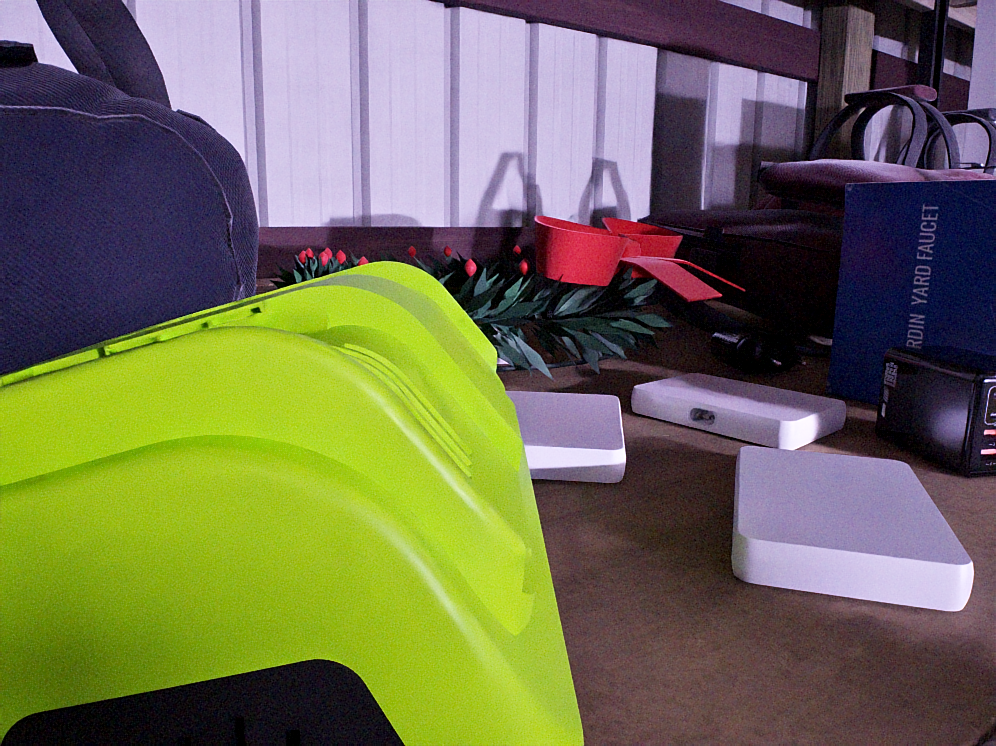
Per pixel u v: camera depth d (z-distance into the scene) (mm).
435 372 167
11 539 93
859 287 454
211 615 94
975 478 320
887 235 433
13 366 274
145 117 294
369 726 98
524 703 100
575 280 465
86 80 303
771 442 360
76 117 283
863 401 458
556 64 1584
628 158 1753
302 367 98
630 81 1713
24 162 269
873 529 227
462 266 735
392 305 164
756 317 878
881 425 372
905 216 422
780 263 619
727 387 426
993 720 160
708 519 275
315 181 1325
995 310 381
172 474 92
